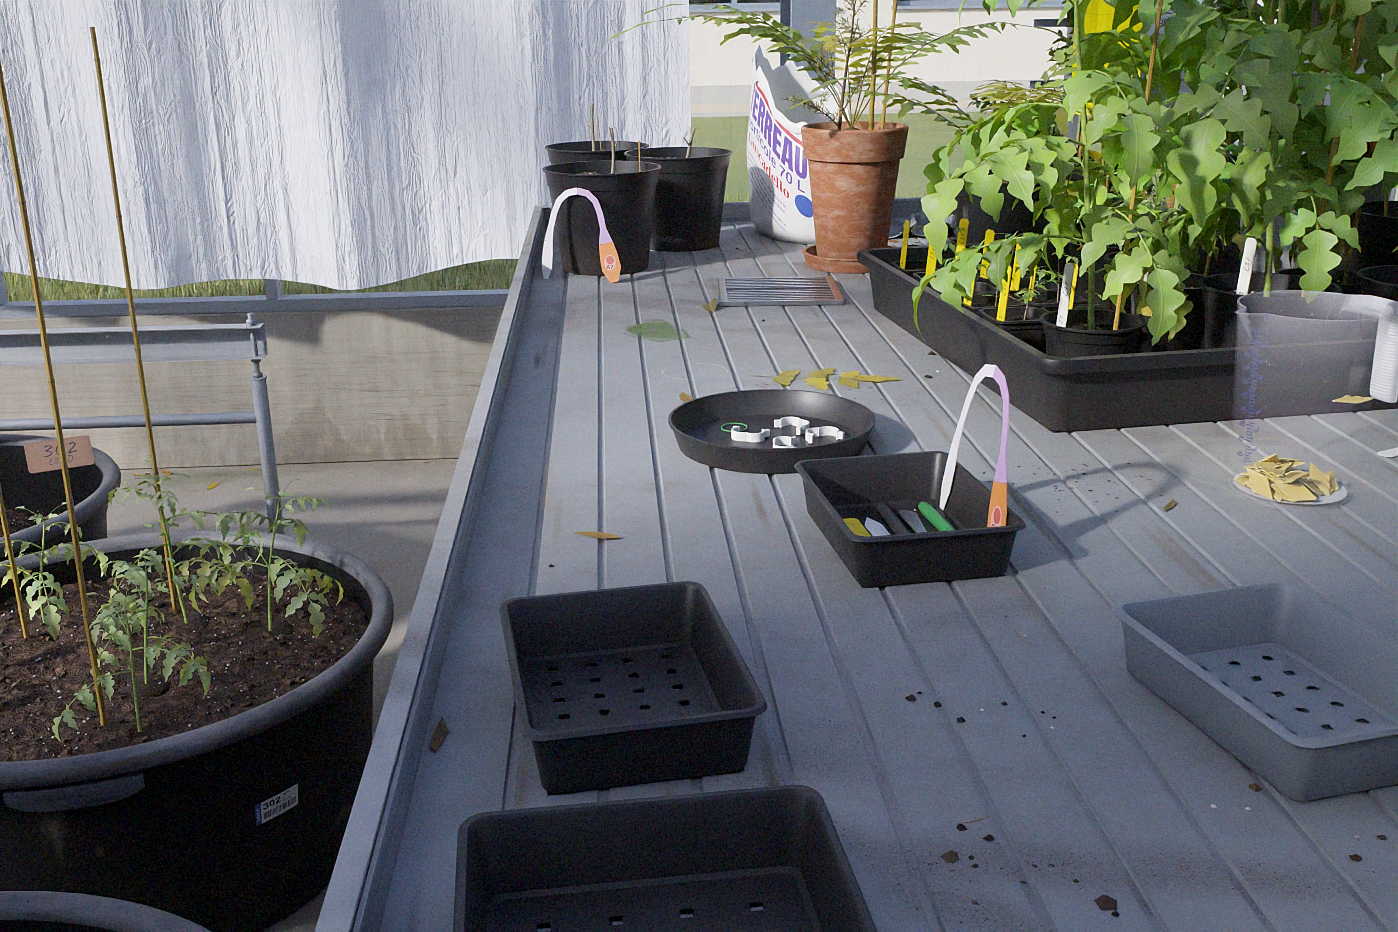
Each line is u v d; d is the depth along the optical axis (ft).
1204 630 3.643
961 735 3.299
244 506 12.001
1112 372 5.462
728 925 2.615
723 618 3.936
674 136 11.826
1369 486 4.941
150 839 5.954
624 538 4.529
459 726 3.370
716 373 6.503
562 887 2.723
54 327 12.492
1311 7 7.616
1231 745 3.178
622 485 5.022
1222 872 2.777
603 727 2.997
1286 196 5.320
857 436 5.176
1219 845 2.866
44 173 11.646
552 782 3.048
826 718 3.384
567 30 11.417
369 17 11.326
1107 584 4.129
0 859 5.862
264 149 11.732
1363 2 4.893
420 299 12.674
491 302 12.729
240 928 6.398
